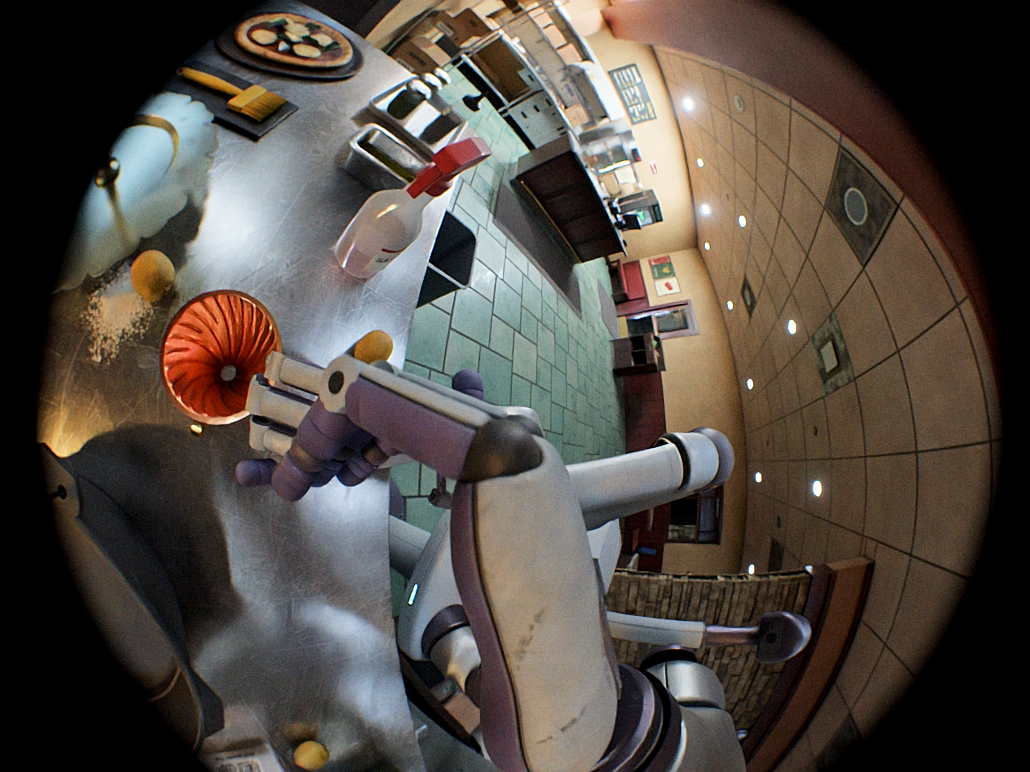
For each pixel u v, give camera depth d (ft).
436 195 0.699
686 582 4.278
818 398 5.024
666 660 0.378
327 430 0.205
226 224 0.433
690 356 18.055
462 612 1.550
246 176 0.428
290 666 0.436
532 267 9.084
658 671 0.303
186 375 0.329
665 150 10.504
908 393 1.309
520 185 8.575
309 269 0.793
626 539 17.919
